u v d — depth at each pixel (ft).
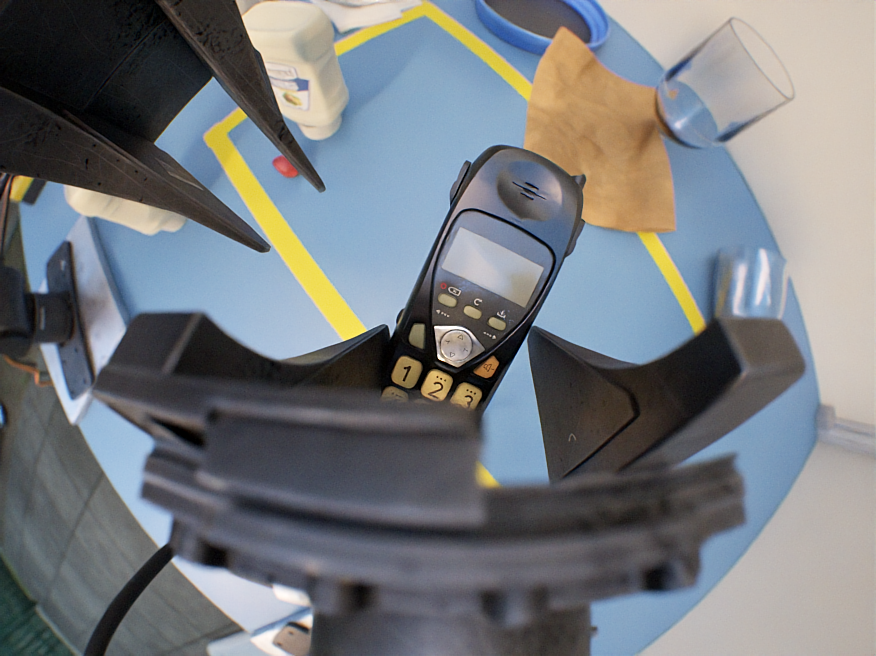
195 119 0.867
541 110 0.956
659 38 0.911
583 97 0.977
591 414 0.262
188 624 3.105
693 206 1.025
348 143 0.920
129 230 0.848
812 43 0.331
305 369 0.243
